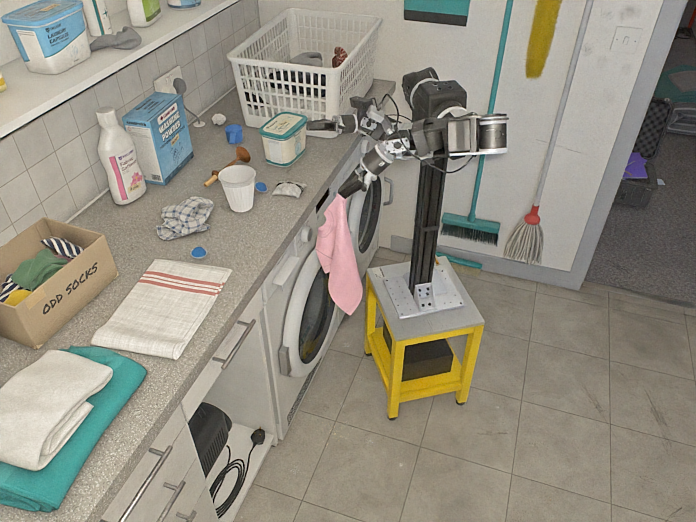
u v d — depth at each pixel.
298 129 1.780
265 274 1.453
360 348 2.424
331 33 2.331
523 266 2.725
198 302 1.326
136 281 1.393
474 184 2.551
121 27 1.496
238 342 1.388
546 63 2.062
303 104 2.023
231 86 2.274
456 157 1.410
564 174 2.379
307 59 2.147
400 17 2.199
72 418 1.004
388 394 2.076
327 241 1.503
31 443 0.938
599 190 2.357
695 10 5.445
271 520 1.853
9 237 1.406
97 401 1.065
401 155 1.269
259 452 1.956
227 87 2.246
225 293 1.361
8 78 1.231
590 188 2.380
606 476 1.976
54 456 0.974
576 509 1.885
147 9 1.475
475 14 2.102
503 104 2.279
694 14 5.467
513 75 2.195
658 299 2.657
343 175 2.047
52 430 0.966
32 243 1.365
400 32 2.235
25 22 1.162
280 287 1.690
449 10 2.067
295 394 2.080
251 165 1.824
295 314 1.773
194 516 1.347
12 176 1.375
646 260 2.884
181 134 1.767
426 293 1.944
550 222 2.544
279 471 1.986
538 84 2.185
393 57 2.308
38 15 1.197
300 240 1.757
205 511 1.515
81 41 1.288
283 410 1.982
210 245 1.504
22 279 1.241
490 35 2.131
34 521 0.937
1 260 1.296
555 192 2.444
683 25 5.689
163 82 1.839
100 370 1.072
